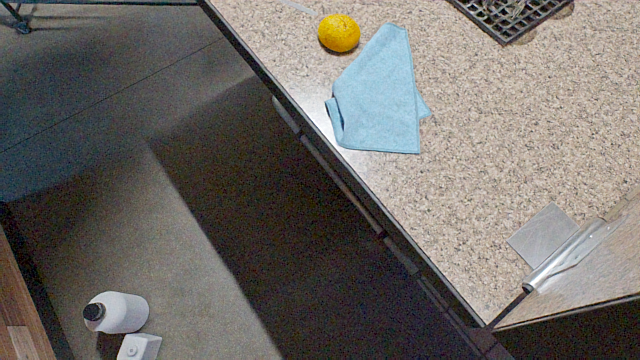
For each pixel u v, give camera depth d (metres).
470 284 0.480
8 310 1.231
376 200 0.527
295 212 1.628
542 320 0.338
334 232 1.593
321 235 1.587
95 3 1.838
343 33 0.610
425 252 0.496
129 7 2.114
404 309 1.469
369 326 1.442
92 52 1.979
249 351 1.403
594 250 0.415
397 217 0.516
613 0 0.689
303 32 0.652
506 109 0.590
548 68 0.624
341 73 0.617
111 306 1.231
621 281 0.273
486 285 0.480
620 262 0.313
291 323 1.444
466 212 0.520
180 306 1.466
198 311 1.459
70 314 1.451
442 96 0.600
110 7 2.112
